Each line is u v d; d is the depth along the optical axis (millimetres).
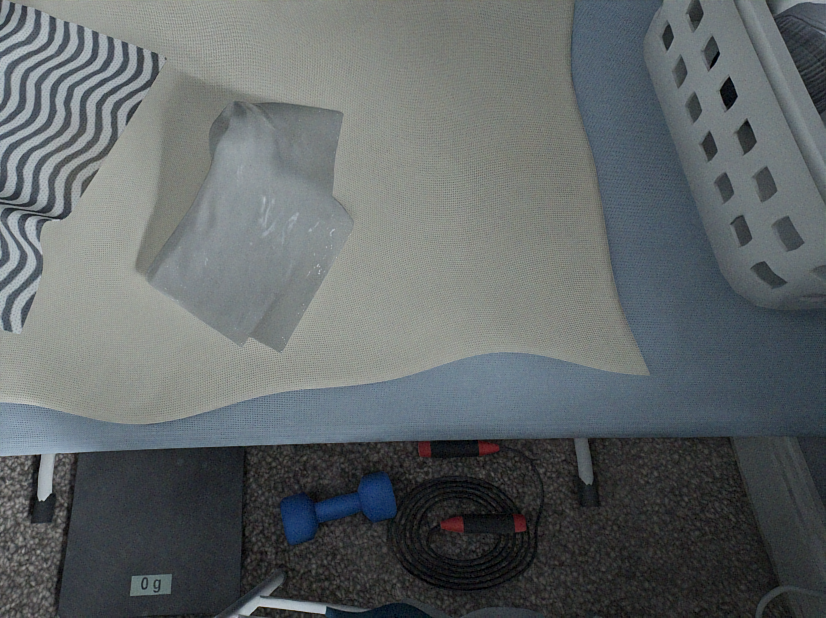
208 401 456
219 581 1172
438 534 1216
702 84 479
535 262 493
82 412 456
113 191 522
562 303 480
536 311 478
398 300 483
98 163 530
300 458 1269
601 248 495
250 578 1194
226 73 565
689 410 451
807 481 1115
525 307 480
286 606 799
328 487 1249
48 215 502
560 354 466
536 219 507
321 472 1259
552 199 513
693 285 485
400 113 546
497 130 538
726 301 480
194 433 451
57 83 561
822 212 376
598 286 485
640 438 1276
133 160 532
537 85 554
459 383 460
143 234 507
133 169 529
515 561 1198
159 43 578
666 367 463
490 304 481
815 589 1114
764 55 395
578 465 1230
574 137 534
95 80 562
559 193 514
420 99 551
